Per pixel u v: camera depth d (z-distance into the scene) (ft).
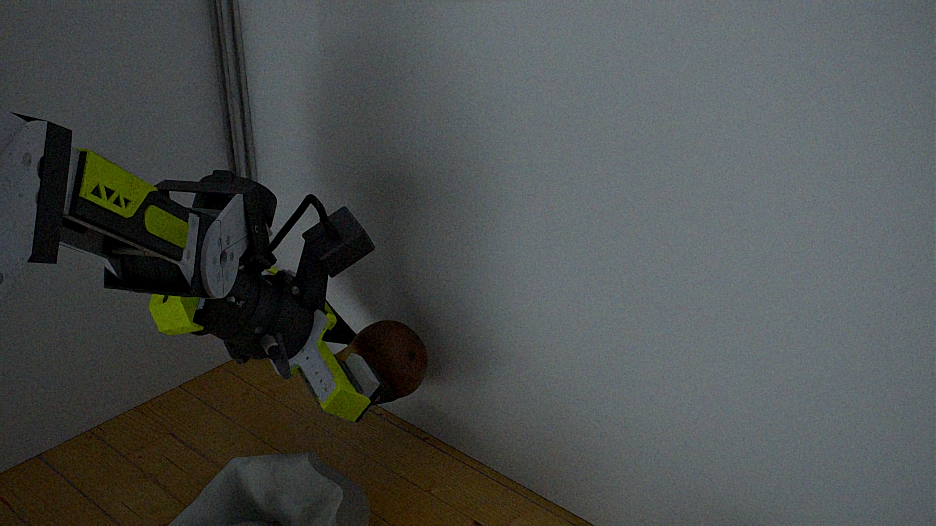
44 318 2.732
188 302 2.182
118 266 2.027
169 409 3.064
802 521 2.110
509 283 2.475
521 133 2.270
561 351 2.433
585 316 2.335
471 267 2.551
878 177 1.733
